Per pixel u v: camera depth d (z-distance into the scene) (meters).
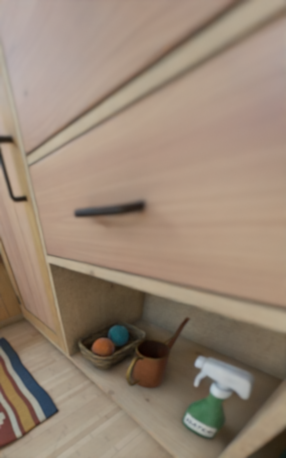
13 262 0.777
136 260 0.260
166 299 0.712
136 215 0.230
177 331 0.578
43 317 0.784
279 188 0.132
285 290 0.153
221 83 0.132
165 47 0.146
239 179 0.146
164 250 0.221
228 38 0.123
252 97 0.124
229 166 0.147
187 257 0.203
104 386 0.578
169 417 0.475
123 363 0.649
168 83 0.159
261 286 0.164
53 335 0.761
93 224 0.296
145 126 0.180
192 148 0.160
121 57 0.171
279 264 0.149
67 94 0.231
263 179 0.136
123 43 0.166
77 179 0.281
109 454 0.506
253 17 0.112
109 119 0.213
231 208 0.157
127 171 0.214
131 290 0.728
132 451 0.505
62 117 0.253
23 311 1.025
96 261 0.331
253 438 0.237
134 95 0.178
